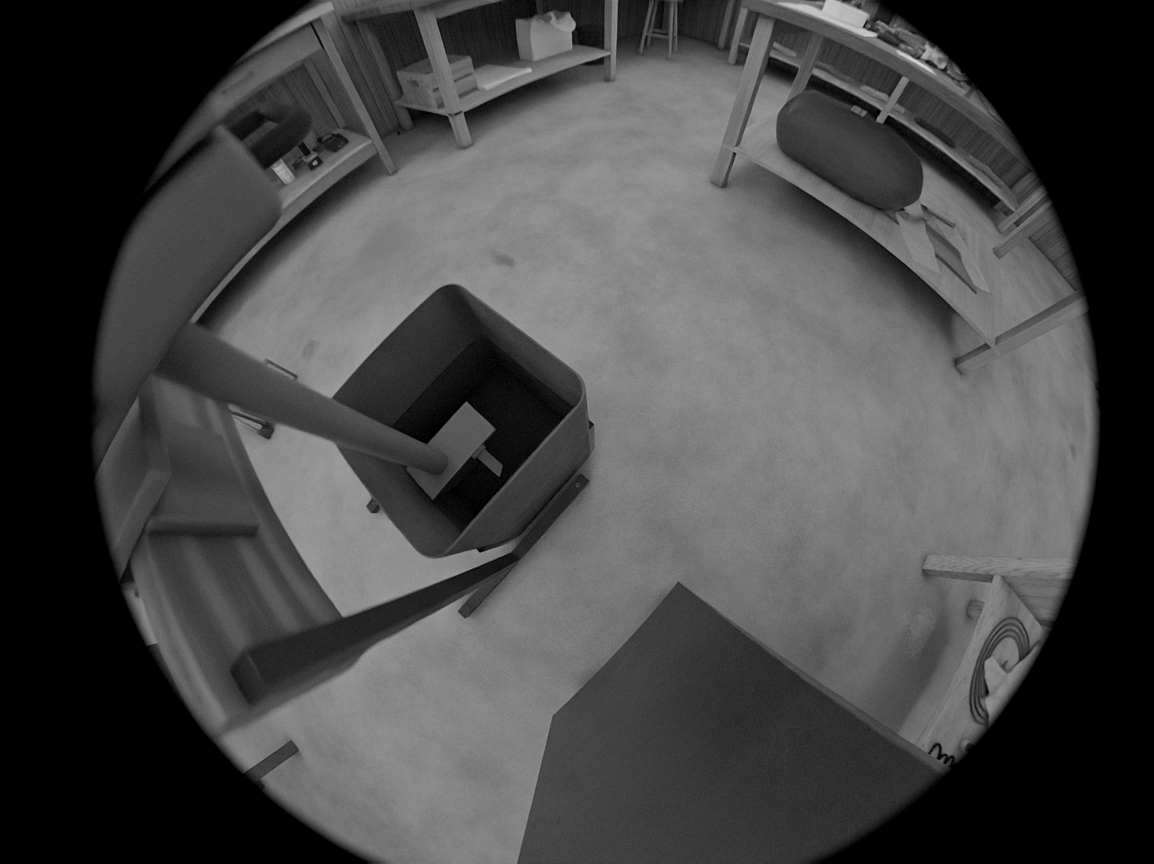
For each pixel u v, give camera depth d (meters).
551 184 1.279
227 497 0.206
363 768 0.604
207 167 0.064
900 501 0.857
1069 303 0.482
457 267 1.136
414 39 1.167
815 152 0.914
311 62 0.855
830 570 0.806
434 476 0.603
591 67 1.803
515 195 1.260
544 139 1.415
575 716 0.518
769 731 0.194
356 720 0.661
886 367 1.006
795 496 0.878
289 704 0.651
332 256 1.201
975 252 0.968
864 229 0.958
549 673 0.742
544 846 0.224
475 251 1.158
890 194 0.834
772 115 1.208
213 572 0.155
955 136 1.419
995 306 0.866
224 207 0.079
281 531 0.263
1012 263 1.287
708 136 1.439
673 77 1.745
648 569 0.829
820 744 0.147
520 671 0.742
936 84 0.411
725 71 1.852
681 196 1.251
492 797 0.603
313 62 0.895
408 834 0.528
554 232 1.179
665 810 0.189
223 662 0.113
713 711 0.271
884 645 0.715
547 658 0.756
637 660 0.536
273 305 1.134
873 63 1.451
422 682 0.720
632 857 0.155
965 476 0.869
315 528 0.849
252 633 0.150
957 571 0.640
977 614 0.664
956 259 0.927
